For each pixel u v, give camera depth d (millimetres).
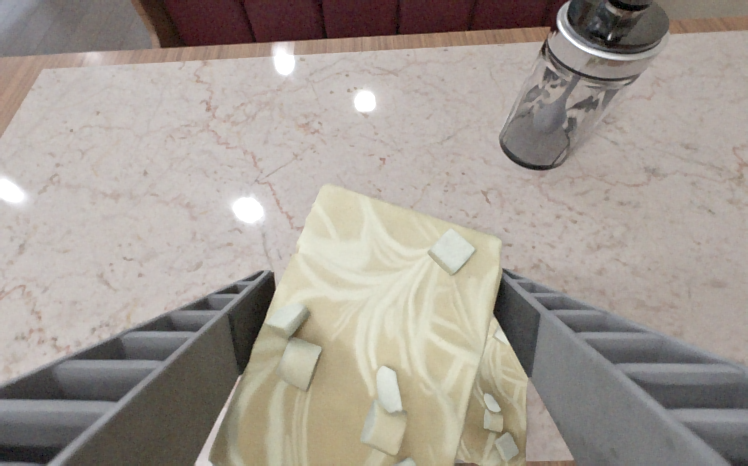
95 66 375
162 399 51
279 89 346
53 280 260
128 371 53
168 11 719
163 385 52
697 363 54
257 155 308
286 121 326
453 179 287
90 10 1740
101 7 1749
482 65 350
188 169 304
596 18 192
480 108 323
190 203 287
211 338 66
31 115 344
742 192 270
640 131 302
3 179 307
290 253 262
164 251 267
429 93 335
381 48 371
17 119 342
